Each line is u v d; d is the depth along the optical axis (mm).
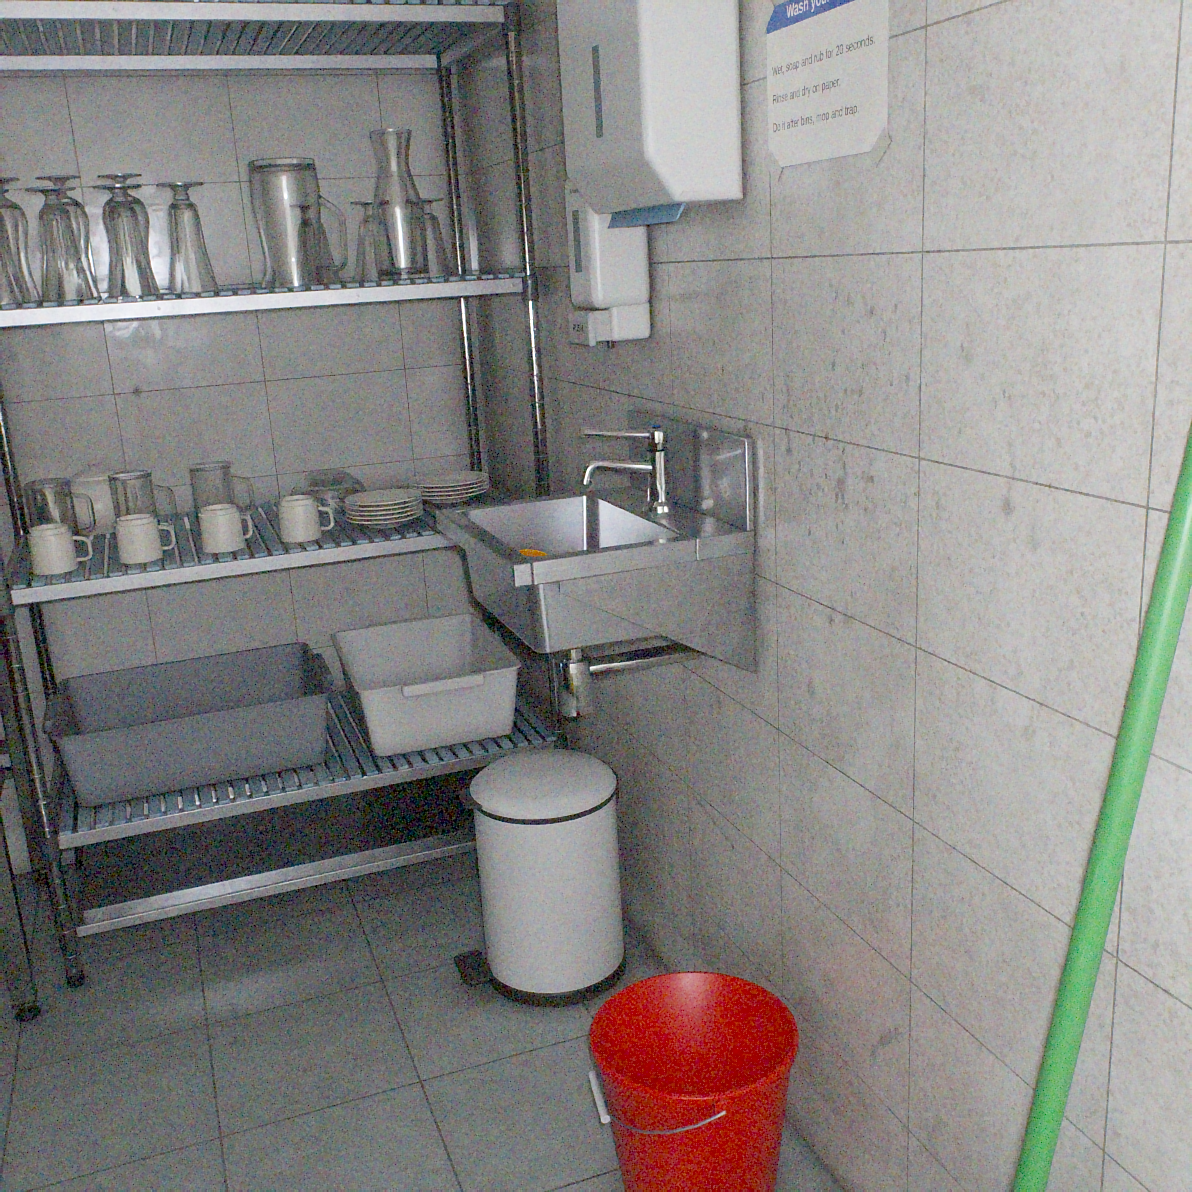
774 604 1565
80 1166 1747
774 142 1397
